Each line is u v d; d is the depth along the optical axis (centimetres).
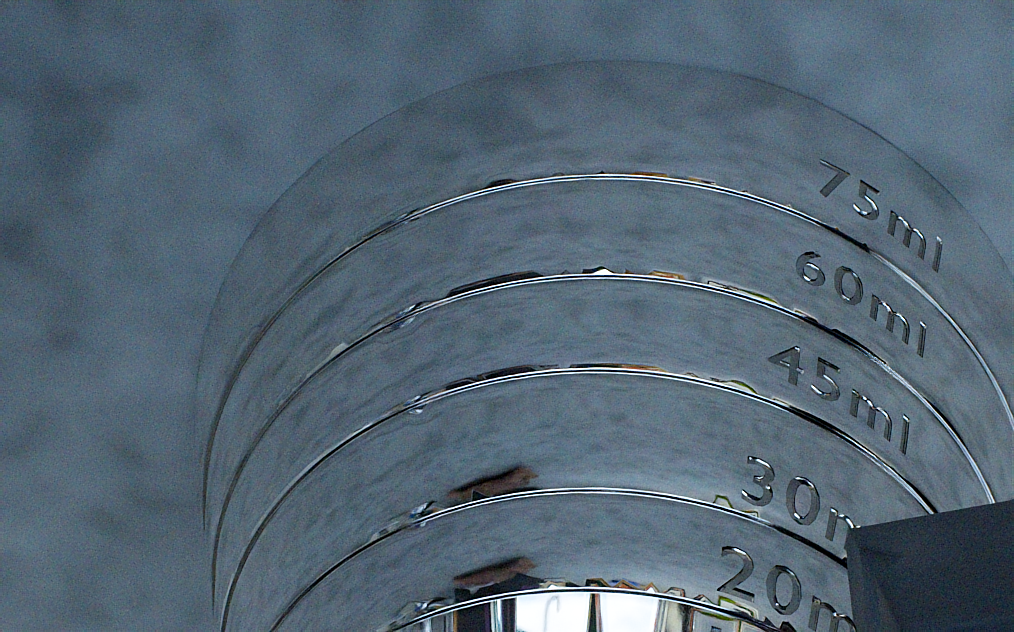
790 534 12.5
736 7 14.6
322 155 15.4
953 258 14.9
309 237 14.8
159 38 15.0
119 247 15.9
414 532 12.5
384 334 13.8
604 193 14.0
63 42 15.0
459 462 12.7
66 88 15.2
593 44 14.8
